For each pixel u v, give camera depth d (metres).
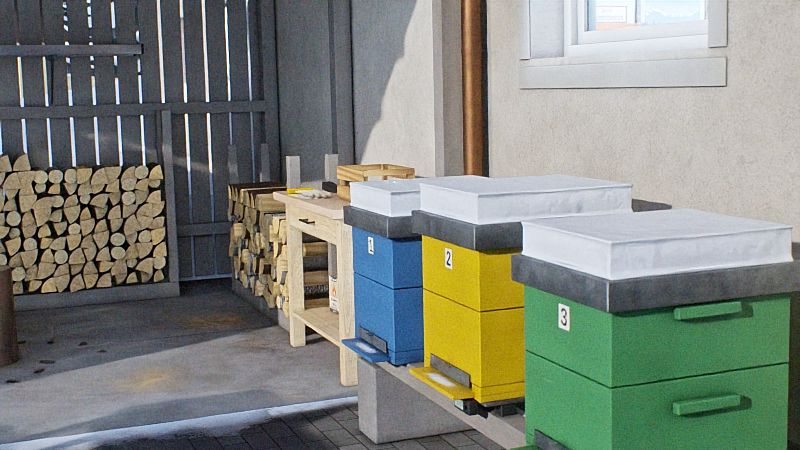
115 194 6.951
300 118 7.210
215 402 4.711
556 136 4.081
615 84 3.671
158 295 7.105
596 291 2.470
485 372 3.146
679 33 3.629
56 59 6.647
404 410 4.126
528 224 2.799
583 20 4.184
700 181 3.291
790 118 2.913
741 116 3.097
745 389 2.635
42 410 4.653
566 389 2.679
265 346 5.713
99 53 6.757
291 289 5.650
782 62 2.927
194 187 7.612
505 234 3.095
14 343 5.510
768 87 2.985
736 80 3.107
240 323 6.288
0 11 7.019
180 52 7.477
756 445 2.666
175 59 7.470
